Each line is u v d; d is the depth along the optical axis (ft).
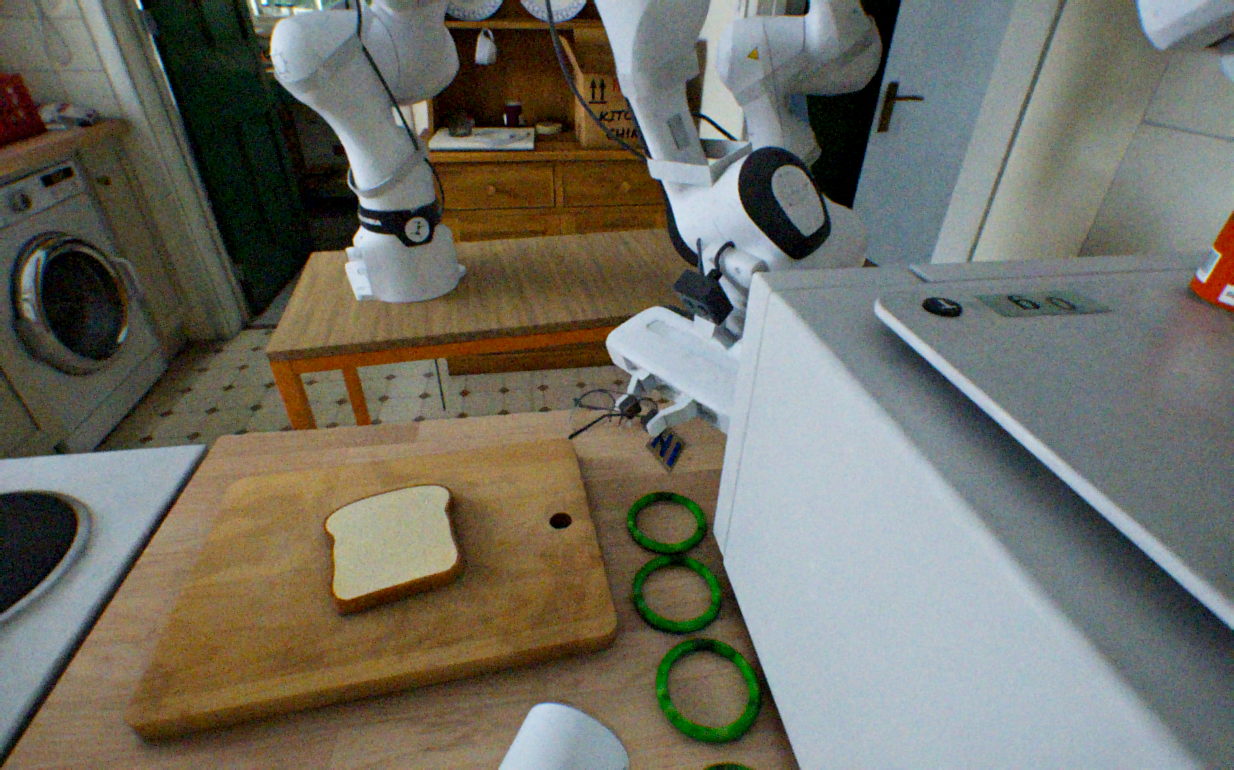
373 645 1.348
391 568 1.476
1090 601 0.561
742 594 1.438
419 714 1.285
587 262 3.534
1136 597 0.566
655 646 1.430
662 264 3.529
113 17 6.482
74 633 1.425
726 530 1.545
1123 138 2.026
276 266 9.798
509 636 1.373
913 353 0.952
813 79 2.998
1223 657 0.515
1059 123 2.262
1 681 1.322
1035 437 0.678
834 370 0.923
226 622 1.390
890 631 0.815
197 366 7.963
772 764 1.214
